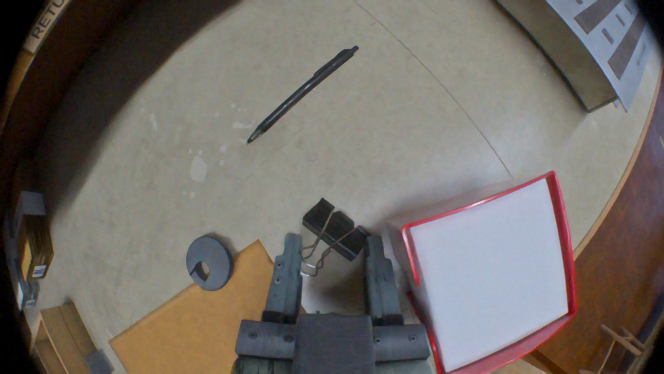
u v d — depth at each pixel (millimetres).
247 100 247
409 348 114
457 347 125
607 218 957
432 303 129
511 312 124
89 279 253
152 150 254
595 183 207
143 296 241
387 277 164
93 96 279
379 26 243
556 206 127
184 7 273
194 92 255
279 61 248
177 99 257
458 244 131
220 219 239
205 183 244
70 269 259
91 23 239
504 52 229
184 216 243
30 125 247
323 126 238
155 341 235
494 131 224
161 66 265
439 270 131
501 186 148
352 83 239
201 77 256
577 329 920
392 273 167
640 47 136
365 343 97
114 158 261
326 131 237
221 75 253
